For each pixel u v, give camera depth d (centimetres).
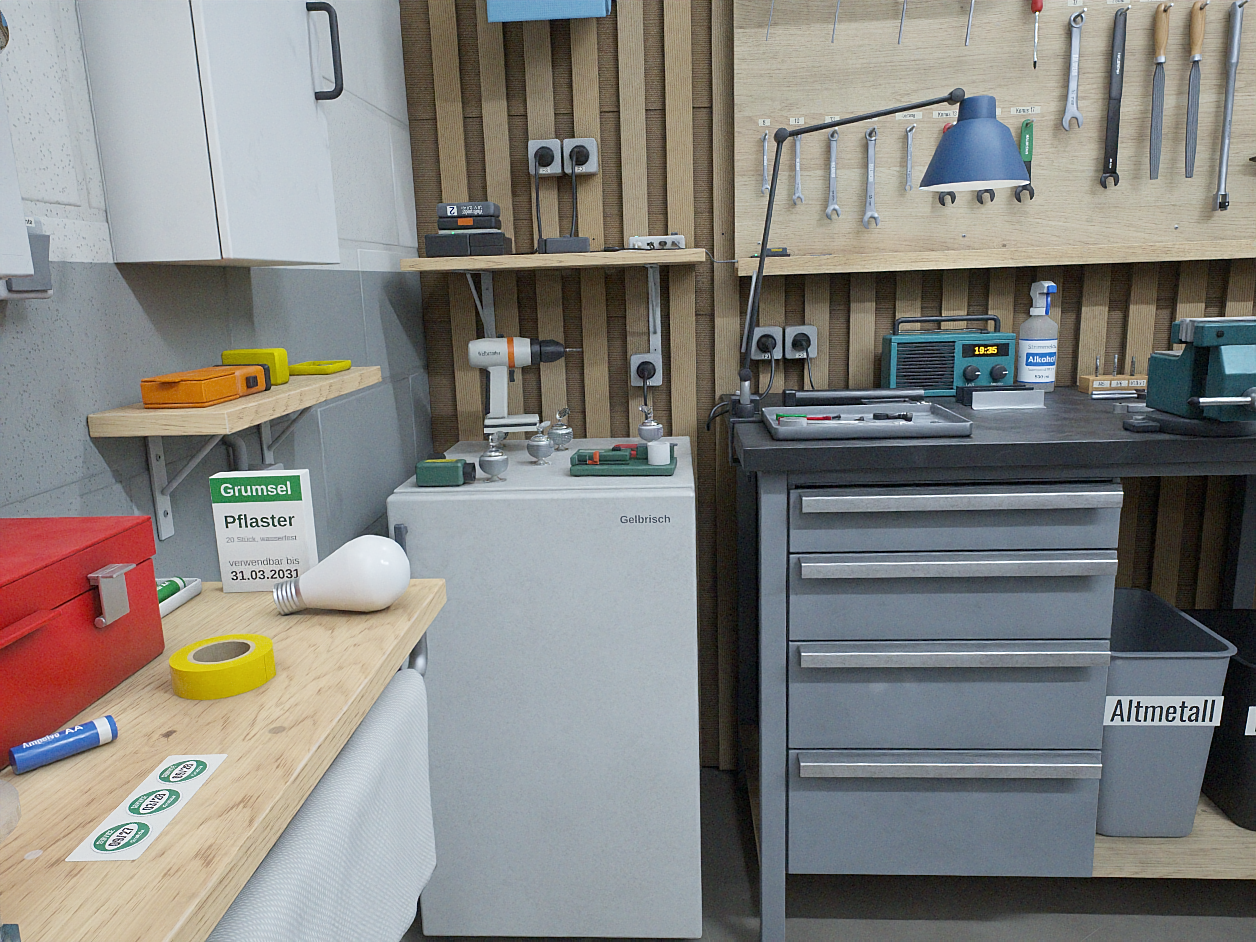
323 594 70.1
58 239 83.4
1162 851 160.2
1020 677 145.8
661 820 157.3
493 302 198.8
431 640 152.8
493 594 150.5
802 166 186.3
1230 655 153.3
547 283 197.7
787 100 183.9
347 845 56.9
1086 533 140.5
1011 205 185.7
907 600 144.2
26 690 51.3
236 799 46.0
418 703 73.2
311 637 67.1
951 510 140.9
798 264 181.4
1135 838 164.0
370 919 61.3
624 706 153.3
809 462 136.0
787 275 196.1
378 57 175.4
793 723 149.6
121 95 88.0
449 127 192.2
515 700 154.2
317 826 54.0
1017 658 141.6
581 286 197.5
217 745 51.6
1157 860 157.8
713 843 194.1
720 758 218.5
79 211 86.7
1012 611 143.6
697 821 157.0
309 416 138.7
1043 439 135.1
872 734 149.2
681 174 191.6
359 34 165.0
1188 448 132.6
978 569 139.1
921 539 142.1
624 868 159.6
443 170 194.1
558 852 159.7
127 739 52.6
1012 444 133.8
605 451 162.3
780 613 145.8
